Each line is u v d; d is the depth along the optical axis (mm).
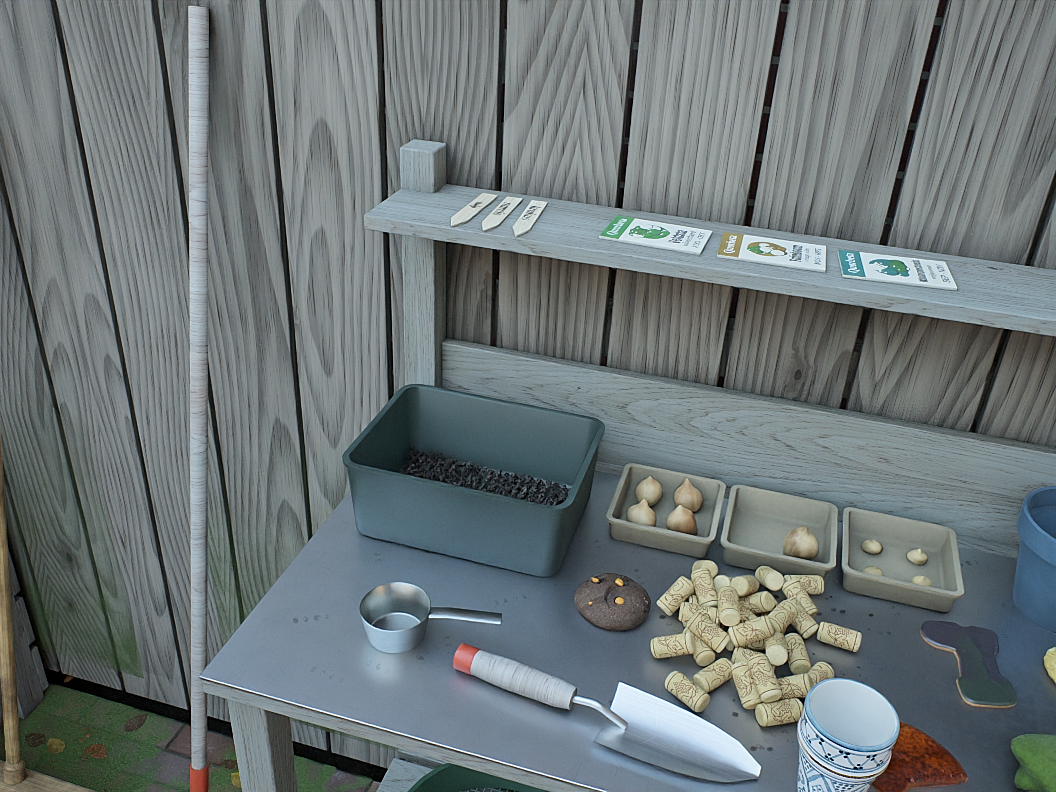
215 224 1346
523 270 1241
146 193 1355
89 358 1542
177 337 1467
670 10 1039
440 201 1145
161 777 1840
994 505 1178
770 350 1194
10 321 1554
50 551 1813
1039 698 976
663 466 1291
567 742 900
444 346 1302
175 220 1363
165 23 1221
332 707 922
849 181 1070
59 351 1554
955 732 933
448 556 1126
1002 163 1016
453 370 1316
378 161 1227
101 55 1270
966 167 1028
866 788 813
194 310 1293
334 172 1253
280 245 1332
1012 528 1186
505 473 1257
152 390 1535
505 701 939
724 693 962
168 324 1459
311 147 1245
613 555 1142
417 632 980
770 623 979
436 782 1496
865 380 1177
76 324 1515
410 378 1313
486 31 1108
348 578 1084
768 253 1035
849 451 1201
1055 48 953
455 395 1244
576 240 1052
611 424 1284
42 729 1923
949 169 1034
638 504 1172
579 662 989
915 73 1000
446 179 1211
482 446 1266
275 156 1273
